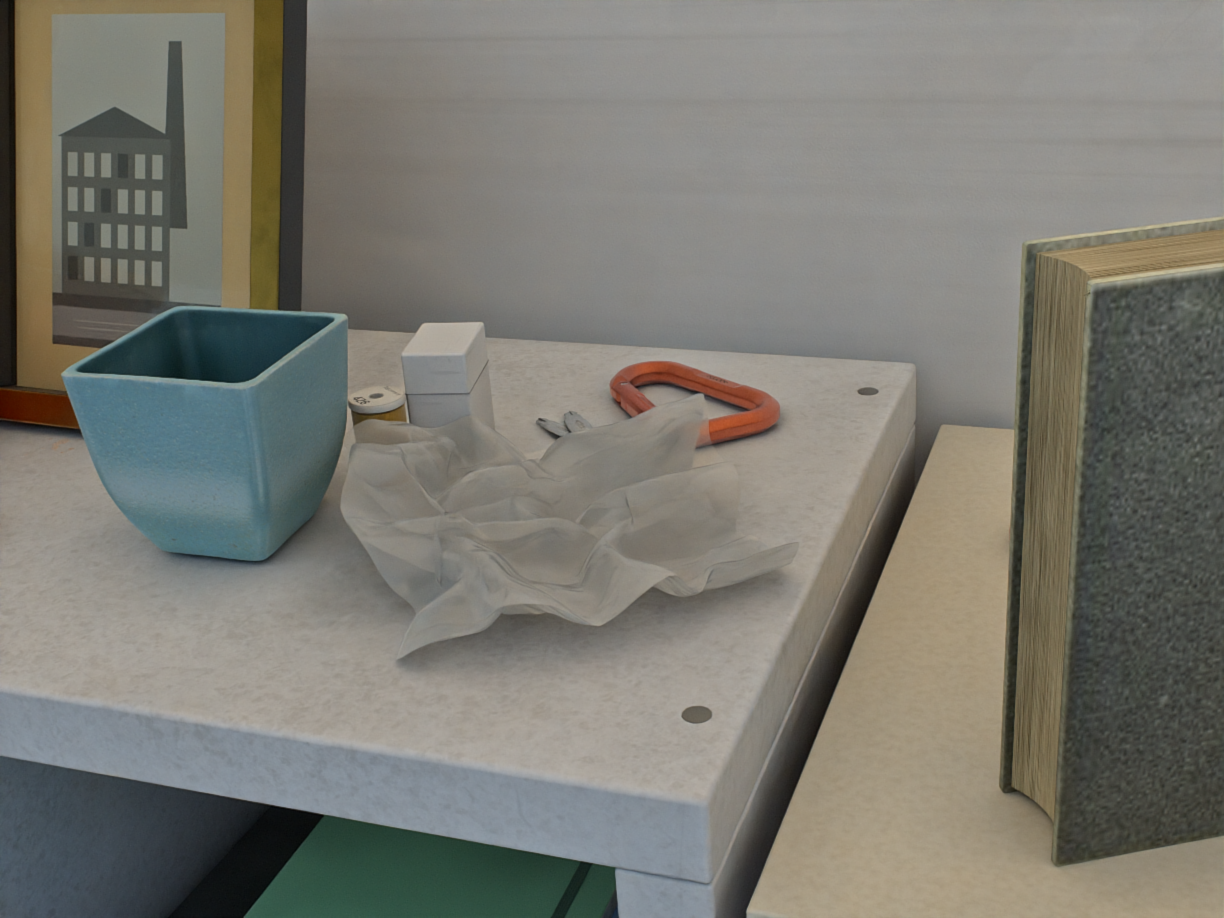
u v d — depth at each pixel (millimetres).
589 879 756
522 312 903
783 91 797
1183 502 453
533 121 852
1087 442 439
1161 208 757
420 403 698
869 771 553
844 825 527
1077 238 458
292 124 724
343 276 935
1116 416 437
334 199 916
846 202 810
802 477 688
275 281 728
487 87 853
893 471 768
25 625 612
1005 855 507
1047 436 474
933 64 766
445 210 893
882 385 780
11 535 689
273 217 724
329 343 646
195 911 835
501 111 856
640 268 866
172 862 862
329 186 913
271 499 620
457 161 878
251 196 728
